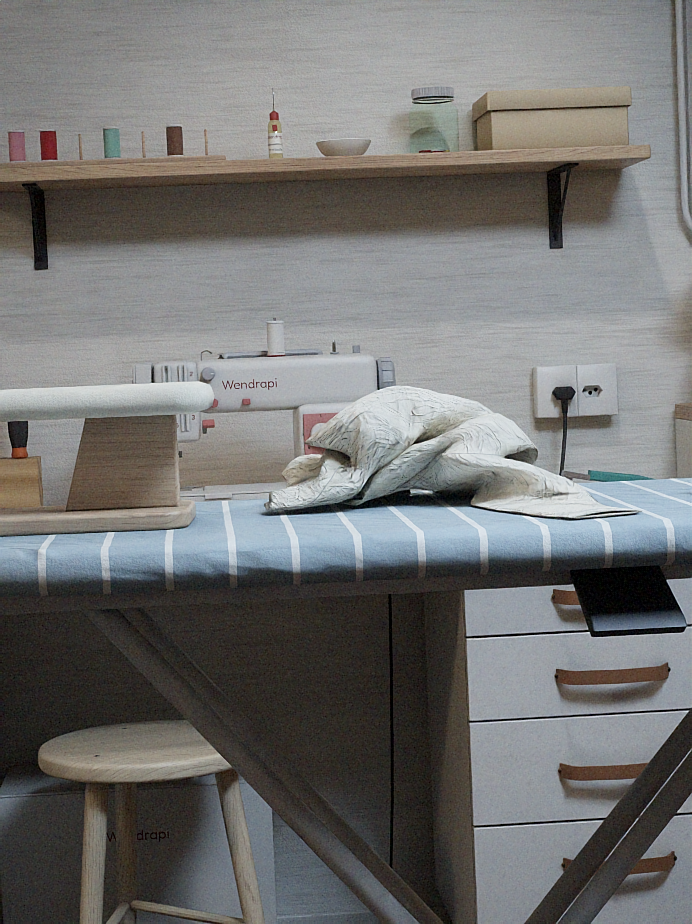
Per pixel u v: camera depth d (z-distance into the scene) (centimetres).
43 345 326.5
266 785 152.7
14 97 323.6
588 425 334.3
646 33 330.6
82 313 326.7
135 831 301.2
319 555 140.1
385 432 159.6
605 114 313.0
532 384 333.1
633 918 285.3
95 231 326.0
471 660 281.0
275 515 159.6
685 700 283.8
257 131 326.9
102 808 278.8
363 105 327.9
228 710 164.7
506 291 331.7
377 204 329.1
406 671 334.7
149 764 273.4
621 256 332.8
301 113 327.2
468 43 328.5
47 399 150.9
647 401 334.8
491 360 332.3
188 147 326.2
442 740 315.0
